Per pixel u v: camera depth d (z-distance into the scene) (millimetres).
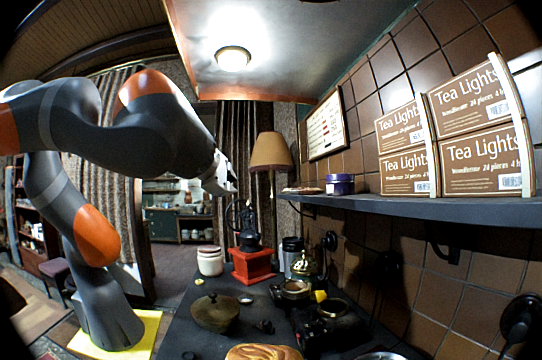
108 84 1300
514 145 55
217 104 1551
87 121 137
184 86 1585
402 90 288
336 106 551
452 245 184
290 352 243
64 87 112
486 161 90
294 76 568
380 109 367
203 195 4217
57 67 750
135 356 239
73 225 235
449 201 113
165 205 3772
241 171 1648
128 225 1383
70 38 597
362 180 458
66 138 131
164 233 3671
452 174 134
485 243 126
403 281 283
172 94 207
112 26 834
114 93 1342
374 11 246
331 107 584
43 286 599
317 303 390
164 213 3708
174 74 1564
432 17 150
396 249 321
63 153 1175
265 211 1681
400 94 296
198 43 362
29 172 123
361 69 407
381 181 263
